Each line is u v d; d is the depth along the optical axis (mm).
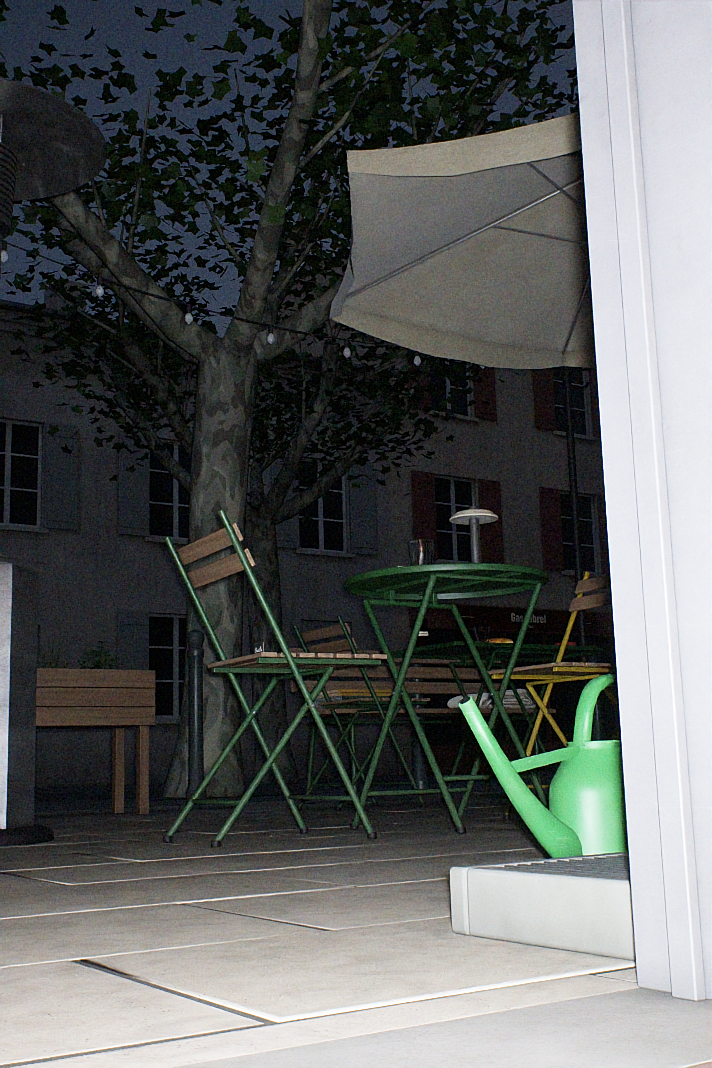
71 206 8631
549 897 1208
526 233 4879
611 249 1080
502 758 1615
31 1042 861
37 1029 904
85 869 2391
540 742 5959
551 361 5875
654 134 1048
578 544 7512
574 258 5260
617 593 1041
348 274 4701
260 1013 936
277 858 2534
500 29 7947
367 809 5215
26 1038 874
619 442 1053
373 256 4763
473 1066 748
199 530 8929
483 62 8310
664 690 974
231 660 3246
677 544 990
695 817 953
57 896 1874
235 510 8990
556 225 5029
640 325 1027
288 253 11260
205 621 3421
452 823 3794
